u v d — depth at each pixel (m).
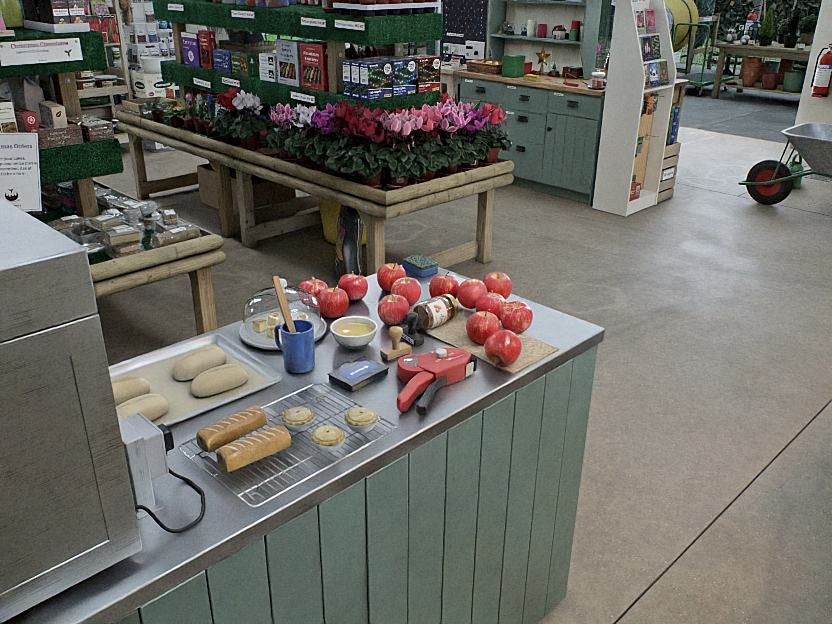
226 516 1.227
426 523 1.573
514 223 5.397
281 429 1.361
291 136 4.198
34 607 1.052
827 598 2.239
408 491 1.493
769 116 9.272
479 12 6.460
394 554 1.522
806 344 3.731
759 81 10.557
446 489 1.587
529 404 1.722
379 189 3.914
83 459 1.011
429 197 3.966
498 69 6.137
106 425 1.018
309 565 1.345
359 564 1.451
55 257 0.900
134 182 6.267
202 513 1.223
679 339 3.765
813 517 2.565
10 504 0.958
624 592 2.251
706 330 3.861
